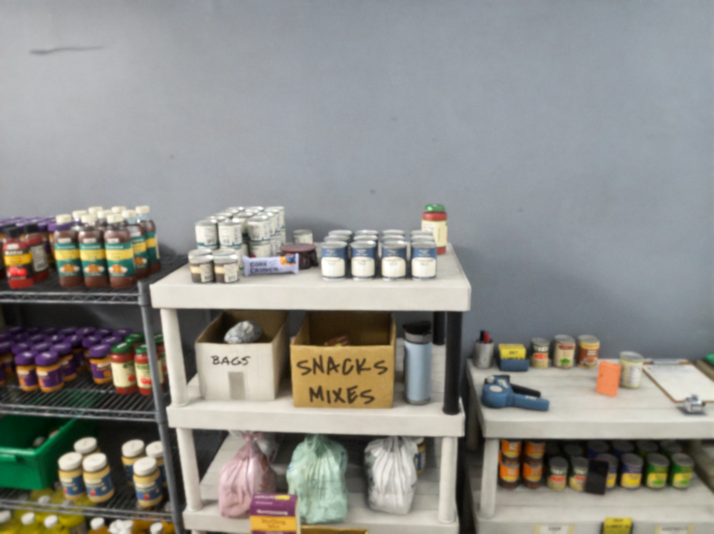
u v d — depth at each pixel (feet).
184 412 4.948
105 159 6.354
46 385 5.588
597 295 6.325
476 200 6.138
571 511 5.556
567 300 6.372
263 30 5.815
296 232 5.812
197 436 7.222
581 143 5.870
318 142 6.103
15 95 6.224
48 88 6.171
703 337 6.359
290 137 6.112
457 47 5.706
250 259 4.843
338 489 5.044
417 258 4.598
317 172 6.197
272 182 6.271
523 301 6.419
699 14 5.401
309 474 5.024
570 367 6.213
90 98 6.166
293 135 6.103
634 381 5.633
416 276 4.647
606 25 5.517
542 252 6.239
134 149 6.293
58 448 6.044
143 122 6.196
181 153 6.262
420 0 5.605
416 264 4.619
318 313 5.722
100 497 5.698
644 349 6.461
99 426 7.309
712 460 6.308
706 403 5.303
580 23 5.534
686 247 6.082
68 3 5.886
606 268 6.228
